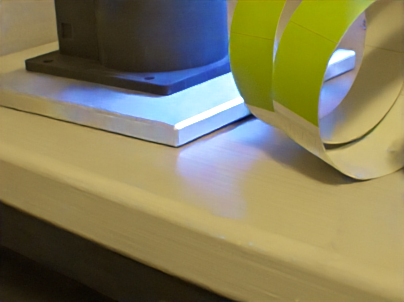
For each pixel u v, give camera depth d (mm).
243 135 361
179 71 404
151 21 397
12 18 530
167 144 354
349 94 354
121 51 408
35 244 437
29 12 539
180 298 367
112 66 415
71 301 342
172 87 387
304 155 336
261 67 303
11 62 506
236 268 283
